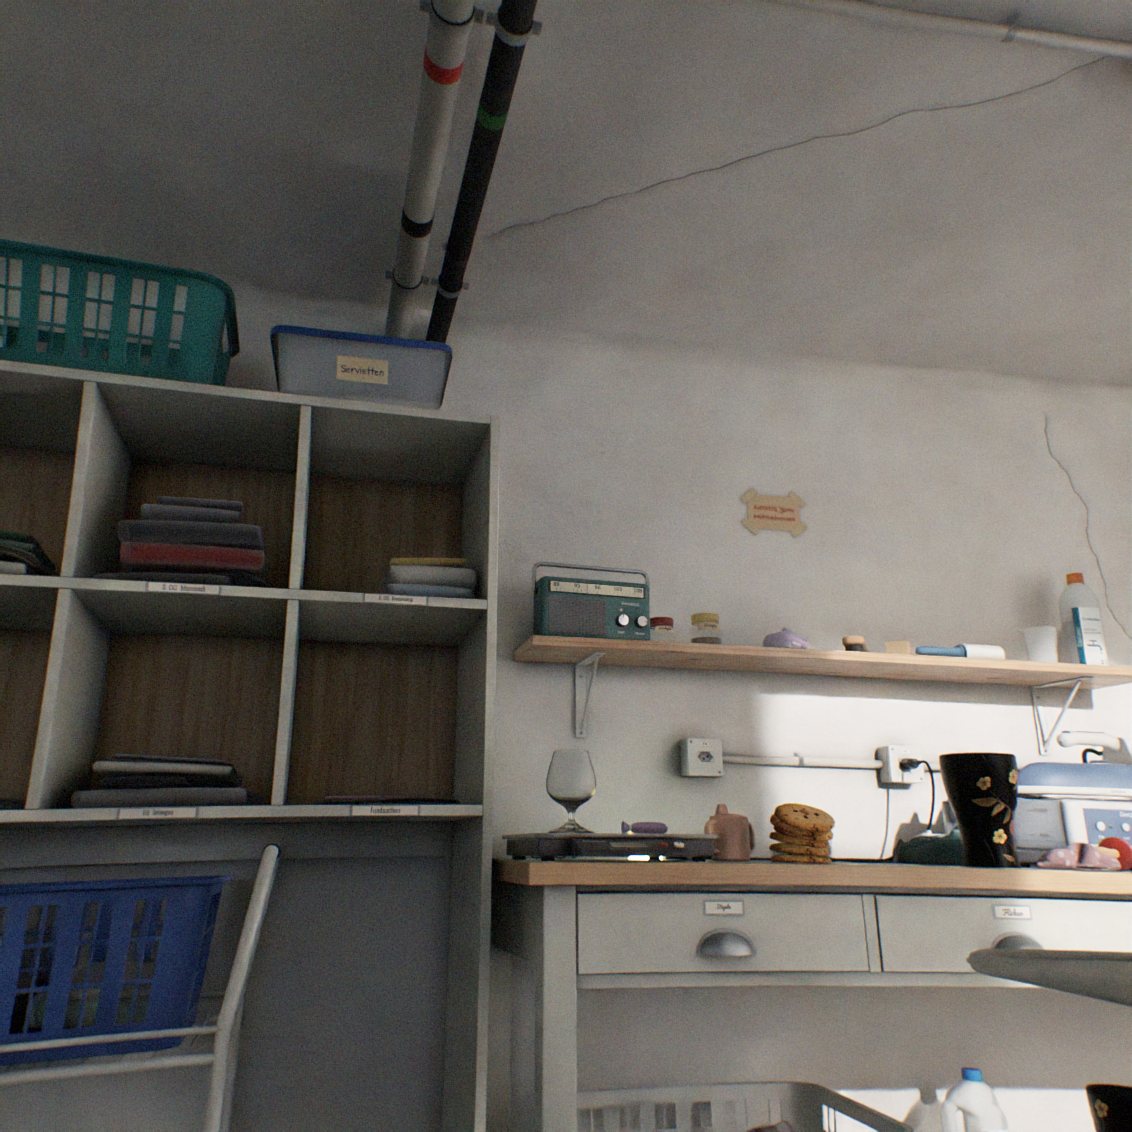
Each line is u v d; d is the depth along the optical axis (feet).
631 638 7.484
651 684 7.923
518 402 8.249
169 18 5.460
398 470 7.544
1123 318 8.449
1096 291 8.043
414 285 7.104
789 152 6.382
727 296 7.962
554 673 7.757
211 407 6.502
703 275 7.671
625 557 8.141
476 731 6.490
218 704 7.090
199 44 5.618
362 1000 6.890
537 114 6.050
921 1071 7.670
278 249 7.376
